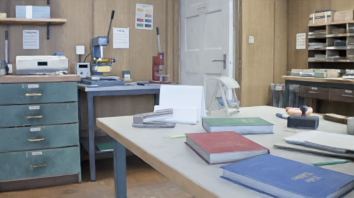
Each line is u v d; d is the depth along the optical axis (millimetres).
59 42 2983
